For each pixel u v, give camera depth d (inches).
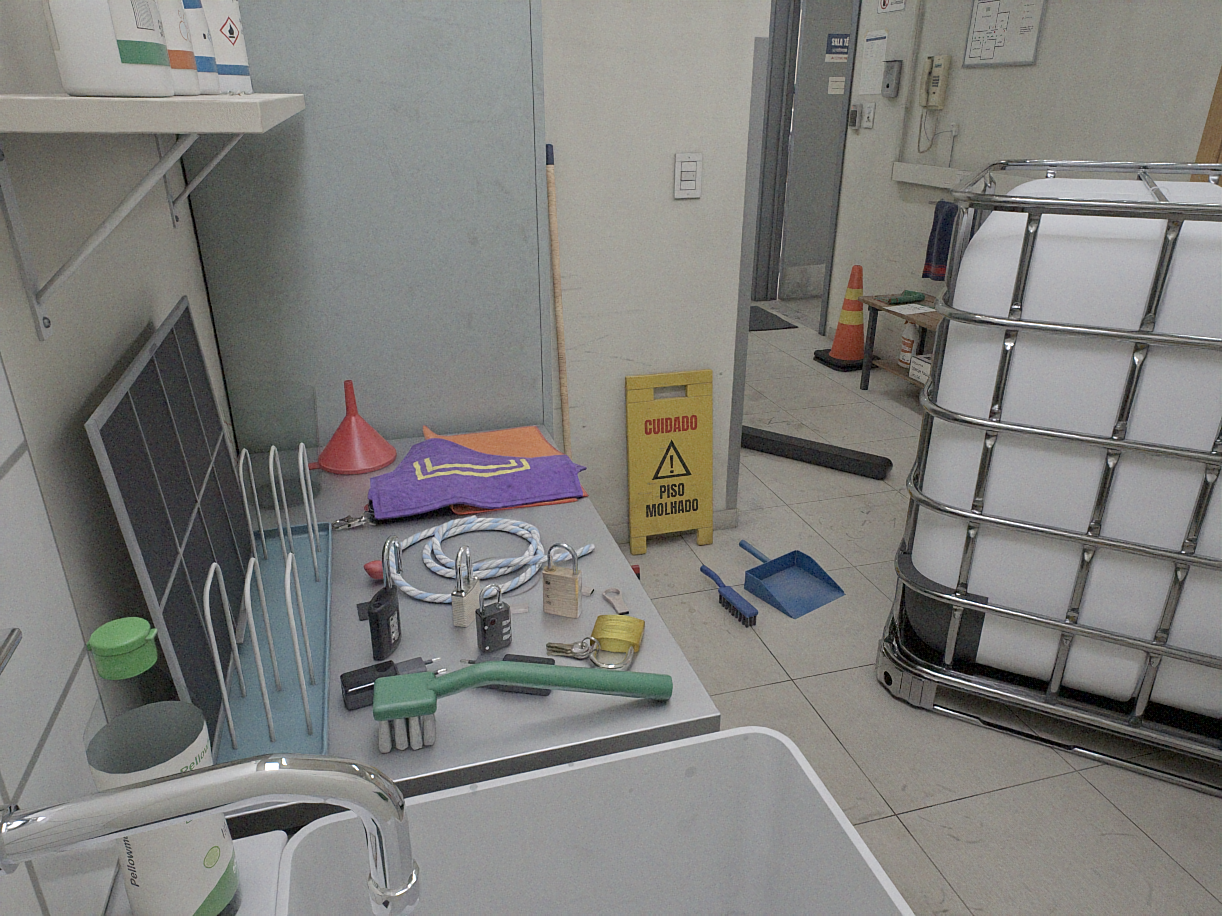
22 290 22.43
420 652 33.46
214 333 49.48
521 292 53.35
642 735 29.52
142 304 34.23
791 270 235.55
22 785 18.53
